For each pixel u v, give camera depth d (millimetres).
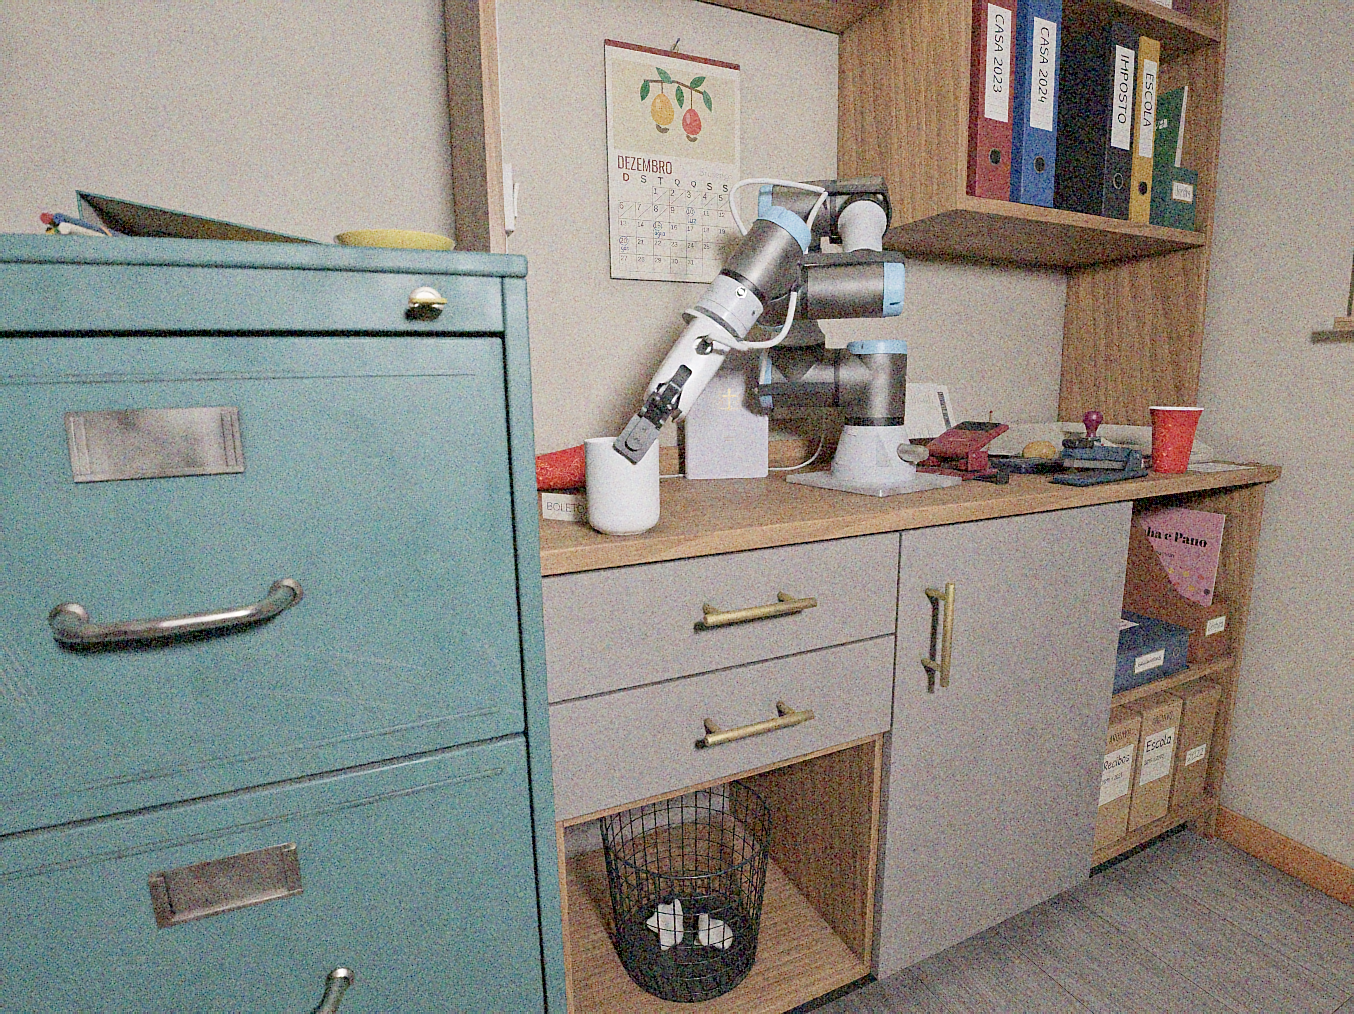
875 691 866
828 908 1043
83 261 375
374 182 947
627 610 705
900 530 854
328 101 908
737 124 1146
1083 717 1061
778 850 1173
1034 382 1544
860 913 967
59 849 412
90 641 371
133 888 432
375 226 956
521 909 551
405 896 509
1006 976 1051
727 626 759
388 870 501
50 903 413
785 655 809
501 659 513
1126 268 1409
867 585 833
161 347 397
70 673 402
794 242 710
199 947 454
